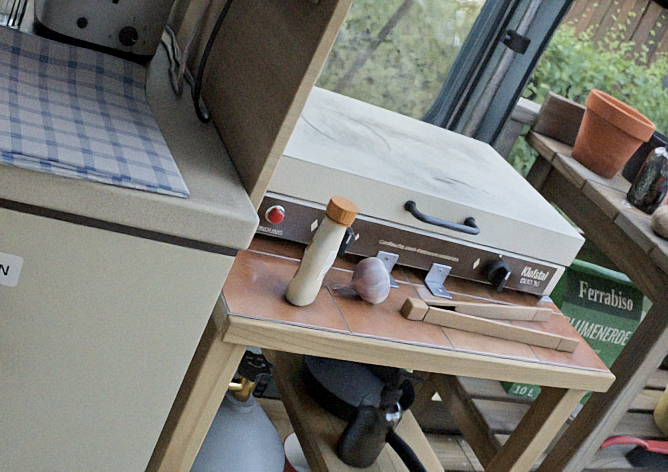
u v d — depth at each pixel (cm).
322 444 128.5
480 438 168.6
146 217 71.7
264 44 85.6
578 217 157.1
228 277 92.1
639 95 457.3
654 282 137.2
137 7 93.7
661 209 136.2
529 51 152.8
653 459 176.9
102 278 75.4
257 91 84.4
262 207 99.1
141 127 81.1
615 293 179.4
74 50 87.0
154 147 78.2
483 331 107.1
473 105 162.9
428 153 123.2
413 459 124.1
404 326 100.1
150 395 85.1
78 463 87.2
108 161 70.7
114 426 85.9
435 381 186.2
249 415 121.8
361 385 147.5
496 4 151.9
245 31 91.7
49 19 91.9
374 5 378.0
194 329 82.2
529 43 152.8
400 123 131.5
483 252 115.0
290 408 138.0
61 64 84.9
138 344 80.9
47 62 84.1
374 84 402.0
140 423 86.8
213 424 118.8
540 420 119.2
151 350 81.9
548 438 121.1
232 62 93.2
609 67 436.2
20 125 69.3
